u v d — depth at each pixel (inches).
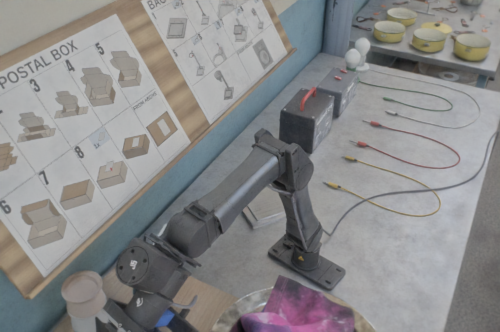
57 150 34.04
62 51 35.70
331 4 84.46
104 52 38.40
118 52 39.39
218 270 49.55
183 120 43.32
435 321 44.97
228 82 48.66
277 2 68.89
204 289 47.59
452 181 60.43
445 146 66.11
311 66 84.12
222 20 49.69
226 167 62.51
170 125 42.07
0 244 30.21
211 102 46.34
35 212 32.14
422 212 56.15
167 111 42.10
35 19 34.63
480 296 86.05
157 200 55.84
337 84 71.48
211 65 47.27
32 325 43.40
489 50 89.09
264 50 54.08
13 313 40.93
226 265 50.05
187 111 43.87
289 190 38.76
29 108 33.10
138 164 38.88
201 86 45.73
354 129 69.23
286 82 80.67
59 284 45.03
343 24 85.70
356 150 65.37
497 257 93.00
